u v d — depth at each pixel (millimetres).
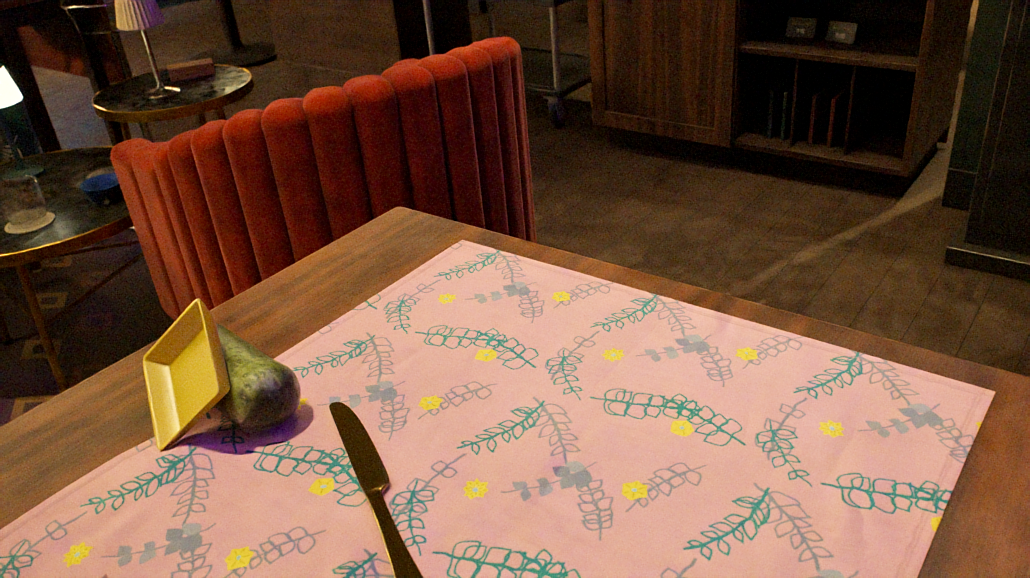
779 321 742
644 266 2344
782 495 565
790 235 2441
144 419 681
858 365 680
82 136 3593
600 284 814
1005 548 517
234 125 1354
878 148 2659
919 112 2431
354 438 635
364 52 3623
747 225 2511
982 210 2168
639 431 629
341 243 925
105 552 560
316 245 1448
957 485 564
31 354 2156
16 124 2341
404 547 538
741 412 640
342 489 597
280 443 643
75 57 2844
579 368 701
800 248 2373
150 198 1583
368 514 574
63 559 558
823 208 2574
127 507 595
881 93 2784
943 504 549
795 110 2659
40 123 2583
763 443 609
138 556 556
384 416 663
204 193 1440
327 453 630
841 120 2707
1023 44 1950
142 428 672
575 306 783
